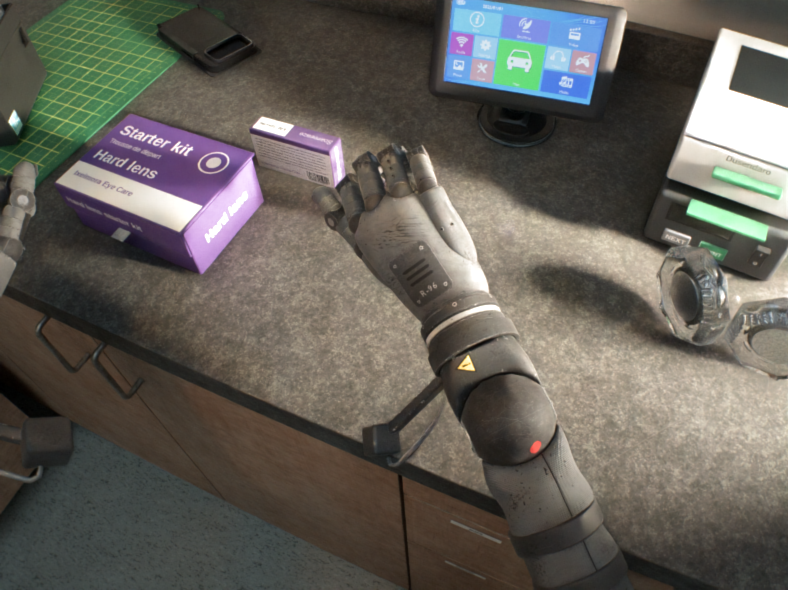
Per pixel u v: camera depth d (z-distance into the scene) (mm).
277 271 615
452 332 420
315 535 1126
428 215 443
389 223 445
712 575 431
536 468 393
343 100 771
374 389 534
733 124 510
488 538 677
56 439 339
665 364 536
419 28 863
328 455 692
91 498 1397
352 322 576
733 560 436
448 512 670
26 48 769
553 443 401
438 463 493
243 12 912
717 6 692
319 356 556
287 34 868
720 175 509
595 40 588
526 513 386
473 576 851
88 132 756
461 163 695
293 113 760
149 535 1343
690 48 726
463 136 722
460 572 865
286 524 1169
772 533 445
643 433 499
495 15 603
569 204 652
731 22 698
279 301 593
